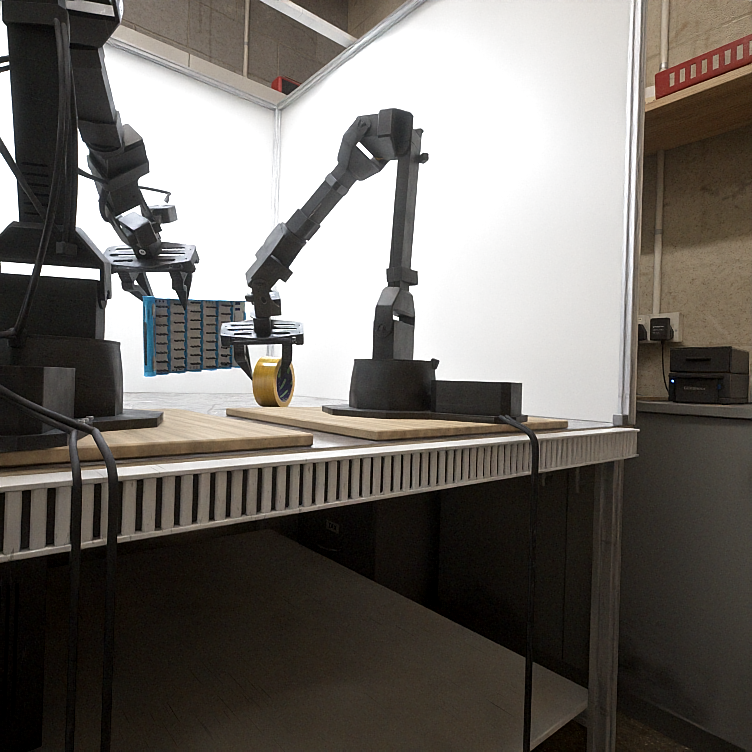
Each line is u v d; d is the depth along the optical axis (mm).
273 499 407
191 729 783
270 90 2255
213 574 1392
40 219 475
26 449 329
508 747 766
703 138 1463
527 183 1056
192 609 1182
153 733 772
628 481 1186
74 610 284
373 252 1435
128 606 1187
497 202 1113
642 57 878
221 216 1742
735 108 1302
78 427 333
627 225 879
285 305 1802
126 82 1544
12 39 439
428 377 749
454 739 780
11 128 1366
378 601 1255
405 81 1351
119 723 792
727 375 1131
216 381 1741
